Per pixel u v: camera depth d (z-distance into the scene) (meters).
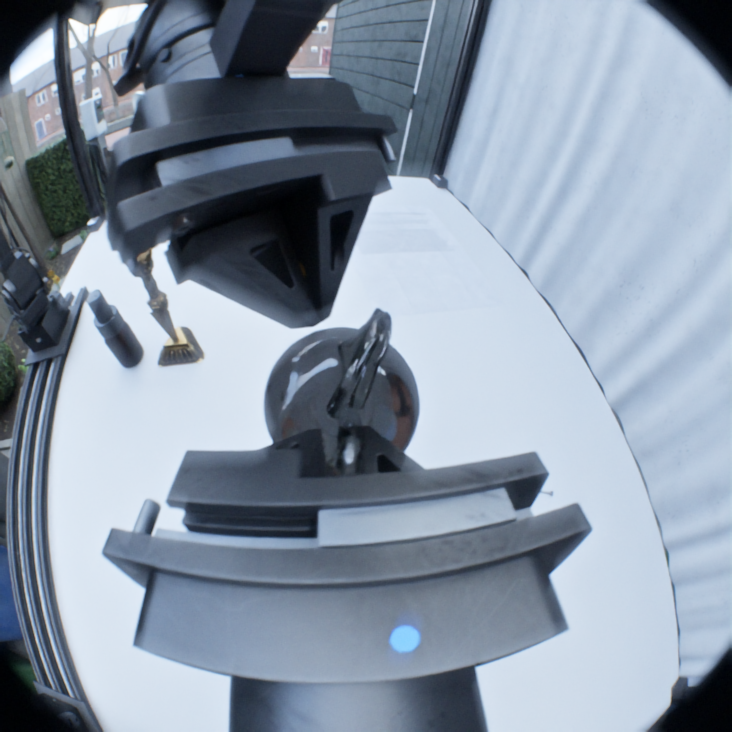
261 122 0.063
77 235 1.938
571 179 0.496
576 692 0.205
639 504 0.403
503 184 0.702
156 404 0.419
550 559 0.051
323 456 0.117
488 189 0.761
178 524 0.332
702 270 0.271
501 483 0.060
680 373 0.354
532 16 0.314
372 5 1.005
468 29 0.483
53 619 0.170
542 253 0.656
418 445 0.441
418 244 0.717
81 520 0.293
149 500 0.060
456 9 0.583
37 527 0.244
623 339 0.476
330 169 0.080
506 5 0.346
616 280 0.465
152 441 0.387
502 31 0.426
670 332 0.366
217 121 0.055
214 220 0.078
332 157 0.080
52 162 1.302
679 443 0.355
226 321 0.523
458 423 0.468
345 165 0.084
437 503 0.059
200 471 0.064
